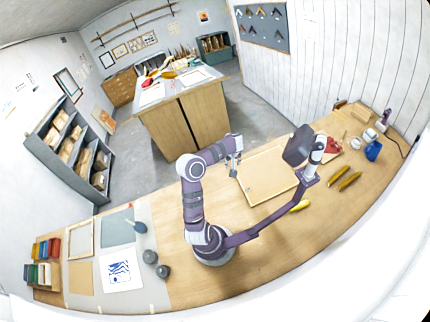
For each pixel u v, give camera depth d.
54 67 1.739
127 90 3.904
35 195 1.052
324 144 0.278
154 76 2.224
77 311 0.457
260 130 2.197
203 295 0.488
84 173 1.767
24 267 0.536
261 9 1.367
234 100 2.829
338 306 0.122
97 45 3.205
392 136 0.603
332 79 1.095
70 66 2.251
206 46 3.863
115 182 2.304
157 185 2.058
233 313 0.176
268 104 2.525
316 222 0.545
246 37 2.075
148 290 0.533
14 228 0.651
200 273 0.552
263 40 1.753
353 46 0.691
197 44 4.107
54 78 1.716
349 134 0.744
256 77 2.512
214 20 3.722
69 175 1.538
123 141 2.963
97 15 2.545
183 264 0.591
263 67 2.155
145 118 1.678
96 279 0.588
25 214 0.840
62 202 1.422
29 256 0.676
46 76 1.536
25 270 0.530
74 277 0.596
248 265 0.529
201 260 0.548
